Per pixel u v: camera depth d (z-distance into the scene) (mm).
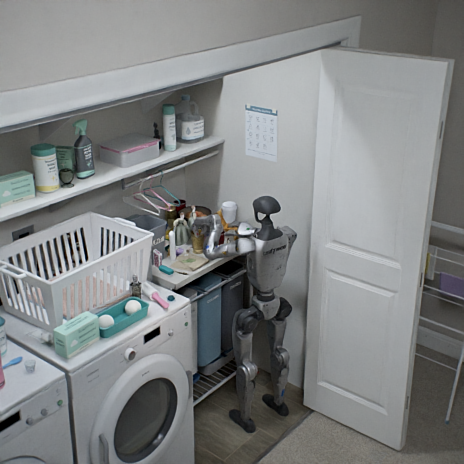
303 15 2943
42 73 2029
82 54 2119
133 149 3501
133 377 2969
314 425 3915
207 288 3794
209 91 3916
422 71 2967
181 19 2400
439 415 4009
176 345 3216
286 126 3650
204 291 3781
